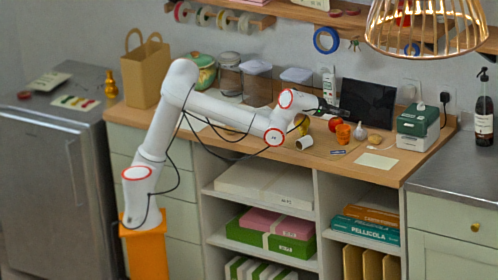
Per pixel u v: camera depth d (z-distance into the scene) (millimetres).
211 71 6015
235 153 6044
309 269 5739
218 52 6120
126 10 6286
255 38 5986
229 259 6162
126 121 5852
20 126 6034
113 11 6327
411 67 5651
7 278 6466
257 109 5866
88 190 5994
